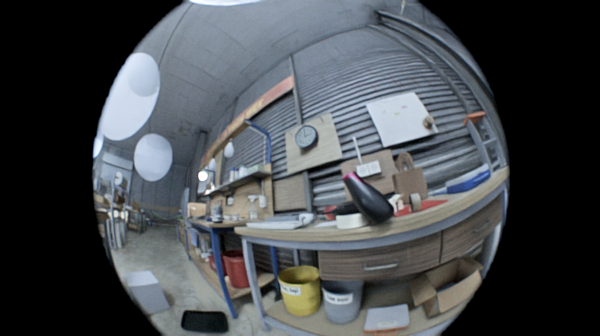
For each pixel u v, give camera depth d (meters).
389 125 0.806
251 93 2.599
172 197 5.245
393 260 0.266
